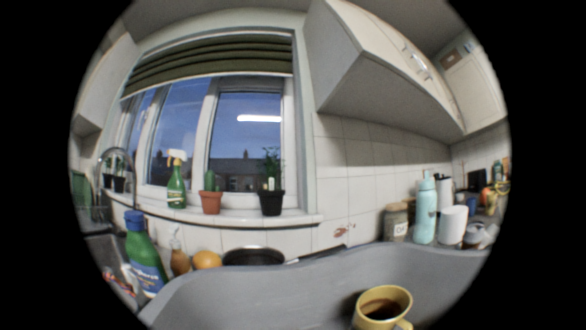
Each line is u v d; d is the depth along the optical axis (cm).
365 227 45.3
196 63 49.0
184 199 38.9
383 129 57.2
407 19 48.0
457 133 51.6
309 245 40.3
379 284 13.3
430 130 57.3
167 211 30.4
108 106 25.8
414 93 30.4
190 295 6.9
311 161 47.2
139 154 43.7
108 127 29.0
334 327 9.0
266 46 55.9
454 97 55.6
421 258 9.7
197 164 51.0
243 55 52.9
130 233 7.5
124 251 13.4
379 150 53.8
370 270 15.6
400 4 34.7
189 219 31.8
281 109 65.5
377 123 57.0
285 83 67.3
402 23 56.8
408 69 25.5
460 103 48.8
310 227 41.7
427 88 27.4
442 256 6.2
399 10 42.8
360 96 38.5
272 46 56.4
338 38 28.8
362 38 22.4
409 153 59.1
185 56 47.5
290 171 58.3
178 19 50.7
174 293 5.1
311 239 40.8
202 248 33.0
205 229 35.0
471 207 17.4
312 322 10.8
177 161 39.8
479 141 36.7
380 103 40.7
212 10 59.0
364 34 23.7
